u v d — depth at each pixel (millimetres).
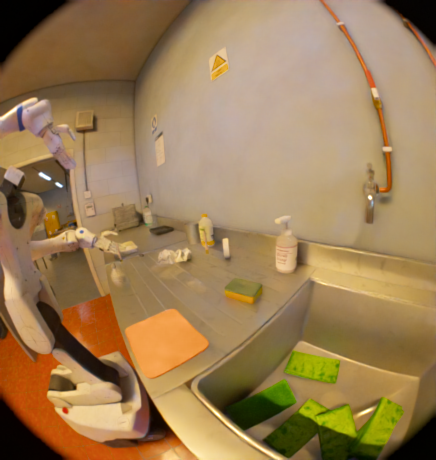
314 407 265
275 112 537
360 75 254
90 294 1925
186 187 1153
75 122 1324
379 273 385
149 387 196
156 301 472
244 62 529
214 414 155
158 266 728
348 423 152
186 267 699
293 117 494
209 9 455
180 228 1337
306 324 541
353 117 343
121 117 1748
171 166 1258
